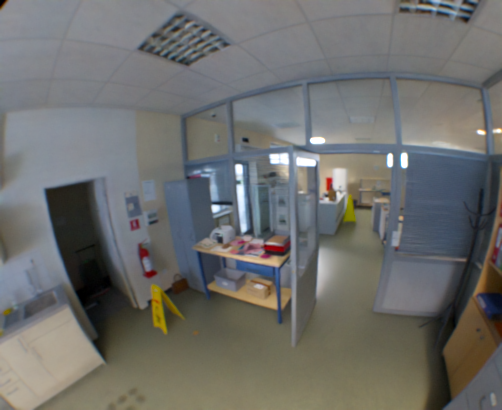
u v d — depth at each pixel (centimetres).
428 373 116.7
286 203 279.0
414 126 354.6
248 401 124.6
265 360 171.2
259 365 164.9
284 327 218.4
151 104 205.0
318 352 176.5
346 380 137.6
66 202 239.9
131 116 202.1
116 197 204.2
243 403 122.4
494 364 38.5
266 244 227.0
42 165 107.7
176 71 140.7
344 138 629.9
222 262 321.6
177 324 219.2
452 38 61.1
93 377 109.3
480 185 133.9
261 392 134.1
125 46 78.8
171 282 295.9
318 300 265.5
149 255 244.1
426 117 272.0
